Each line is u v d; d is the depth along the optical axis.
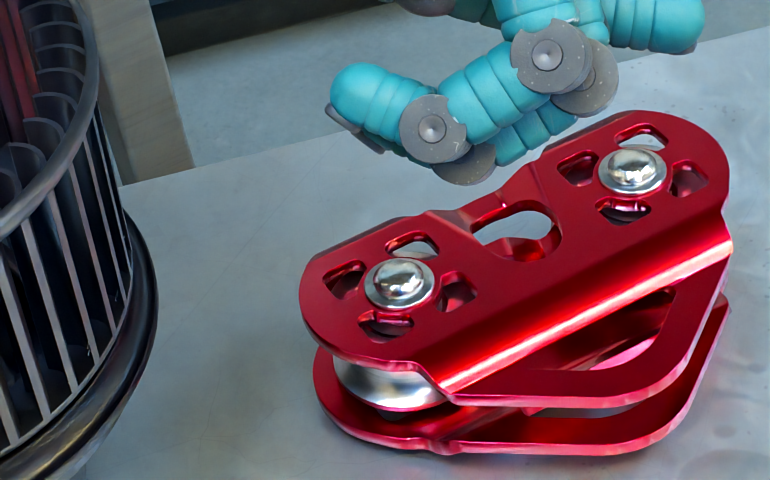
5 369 0.541
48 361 0.541
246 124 2.094
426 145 0.443
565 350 0.634
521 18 0.437
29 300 0.527
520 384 0.592
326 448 0.630
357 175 0.714
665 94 0.727
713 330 0.625
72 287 0.531
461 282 0.620
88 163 0.522
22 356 0.528
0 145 0.607
